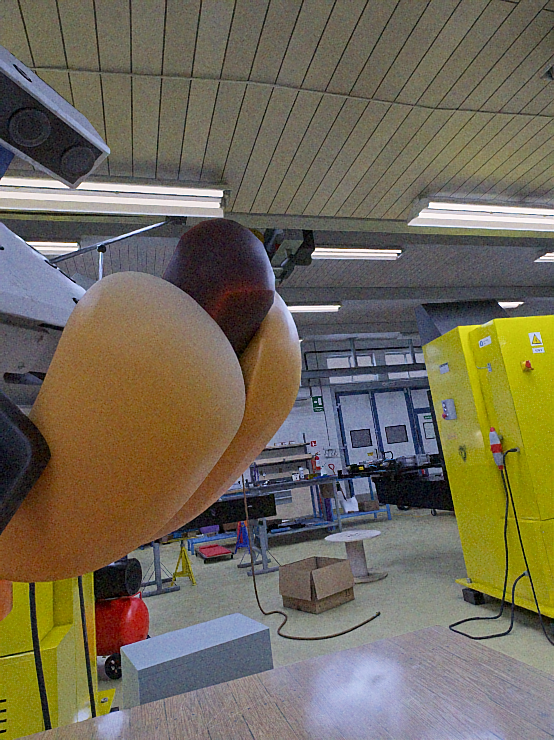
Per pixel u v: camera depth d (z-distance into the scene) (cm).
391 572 454.9
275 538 780.1
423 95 201.6
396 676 68.4
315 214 286.2
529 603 284.0
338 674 71.5
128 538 10.8
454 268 772.0
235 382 9.4
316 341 1117.5
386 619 326.3
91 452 8.9
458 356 340.6
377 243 591.4
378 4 158.4
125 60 167.0
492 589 320.2
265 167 235.8
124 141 205.8
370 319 996.2
